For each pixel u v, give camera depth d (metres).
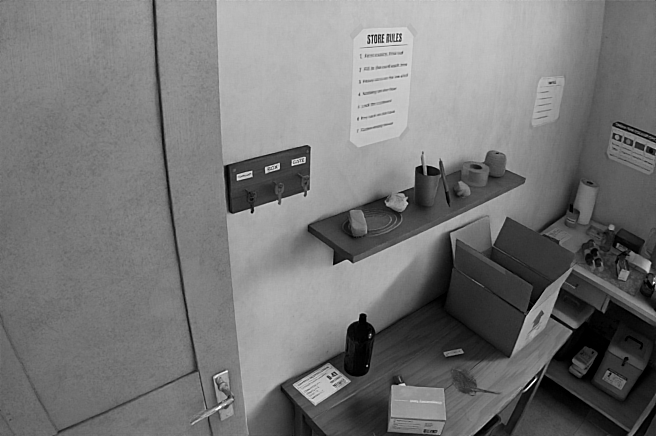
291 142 1.039
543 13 1.486
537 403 2.135
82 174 0.671
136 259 0.794
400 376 1.374
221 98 0.890
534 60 1.558
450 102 1.331
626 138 1.979
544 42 1.561
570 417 2.018
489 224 1.678
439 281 1.722
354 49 1.035
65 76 0.594
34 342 0.708
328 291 1.332
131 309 0.825
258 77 0.920
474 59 1.325
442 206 1.266
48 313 0.710
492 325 1.472
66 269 0.708
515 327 1.386
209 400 1.052
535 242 1.563
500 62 1.419
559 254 1.483
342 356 1.471
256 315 1.193
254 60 0.898
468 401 1.284
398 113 1.210
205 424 1.090
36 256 0.663
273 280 1.179
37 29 0.537
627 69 1.861
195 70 0.721
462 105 1.374
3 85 0.535
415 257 1.544
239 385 1.101
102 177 0.695
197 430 1.079
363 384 1.364
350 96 1.088
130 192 0.739
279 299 1.221
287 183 1.057
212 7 0.692
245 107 0.931
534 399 2.162
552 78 1.700
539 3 1.445
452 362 1.434
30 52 0.544
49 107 0.595
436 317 1.635
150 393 0.923
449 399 1.297
